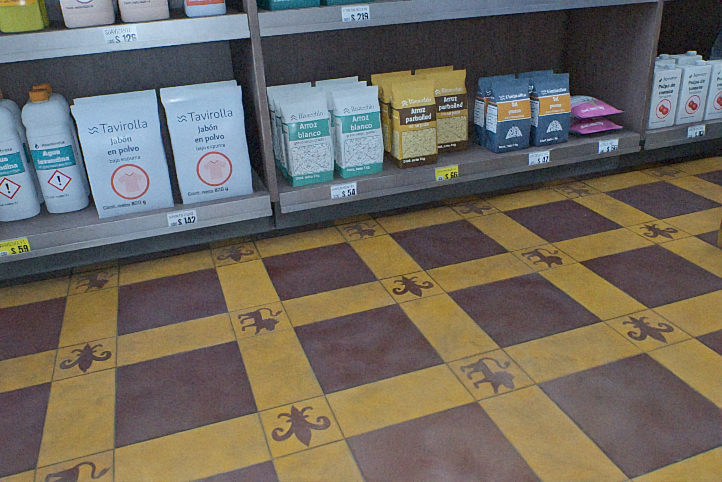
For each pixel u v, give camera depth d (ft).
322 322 3.591
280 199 4.517
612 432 2.653
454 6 4.398
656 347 3.191
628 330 3.345
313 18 4.111
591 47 5.772
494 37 5.842
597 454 2.544
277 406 2.936
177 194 4.604
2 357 3.434
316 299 3.839
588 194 5.187
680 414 2.727
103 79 4.881
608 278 3.875
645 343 3.228
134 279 4.220
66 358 3.394
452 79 5.028
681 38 6.554
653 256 4.109
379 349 3.316
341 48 5.408
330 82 4.956
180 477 2.555
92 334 3.606
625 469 2.460
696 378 2.945
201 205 4.364
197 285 4.091
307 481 2.502
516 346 3.270
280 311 3.731
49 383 3.192
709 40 6.688
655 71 5.309
